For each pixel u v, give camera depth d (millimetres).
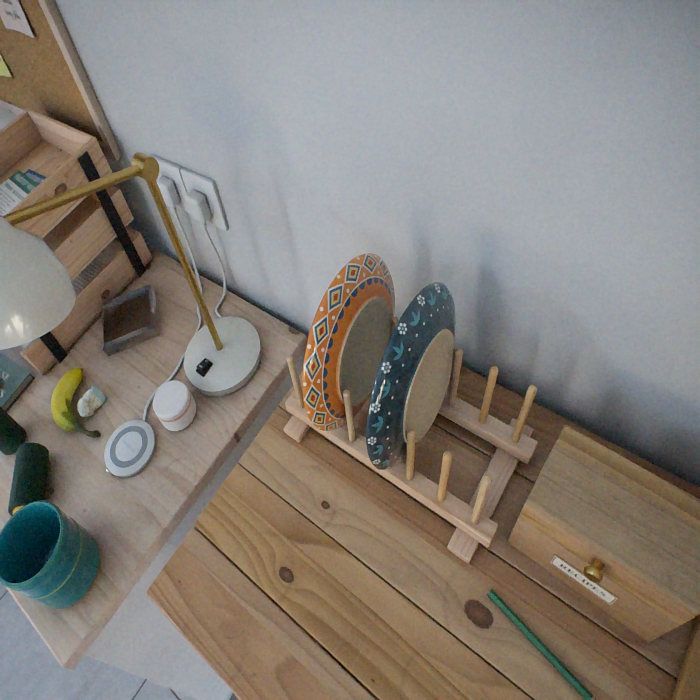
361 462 611
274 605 547
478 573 520
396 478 562
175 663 979
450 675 480
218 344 861
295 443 641
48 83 921
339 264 711
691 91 325
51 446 879
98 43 747
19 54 922
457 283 581
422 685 481
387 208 578
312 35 492
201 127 715
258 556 577
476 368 659
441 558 535
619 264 436
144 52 688
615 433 569
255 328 918
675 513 419
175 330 958
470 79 417
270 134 628
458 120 448
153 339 958
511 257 507
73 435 882
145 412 866
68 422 862
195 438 825
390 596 527
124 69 747
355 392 564
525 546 506
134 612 792
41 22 795
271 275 862
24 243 504
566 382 568
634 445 561
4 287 481
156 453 827
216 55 599
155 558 783
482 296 569
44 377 968
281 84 561
